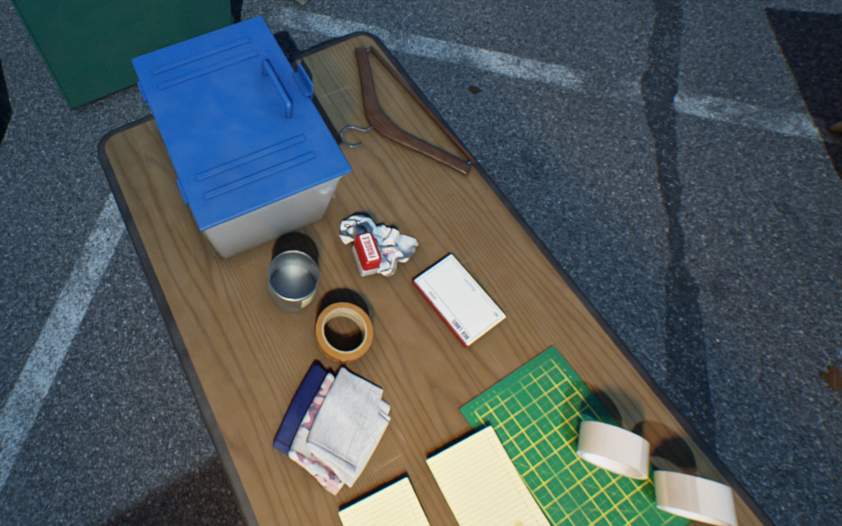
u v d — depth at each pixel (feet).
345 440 3.107
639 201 6.443
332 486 3.048
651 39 7.616
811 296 5.850
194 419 5.487
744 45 7.498
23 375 5.757
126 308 6.063
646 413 3.184
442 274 3.590
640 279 5.995
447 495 2.999
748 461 5.147
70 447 5.407
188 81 3.576
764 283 5.930
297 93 3.495
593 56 7.513
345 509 2.965
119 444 5.403
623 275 6.024
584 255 6.150
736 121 6.922
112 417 5.525
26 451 5.406
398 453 3.131
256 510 3.023
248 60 3.643
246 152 3.297
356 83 4.422
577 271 6.065
